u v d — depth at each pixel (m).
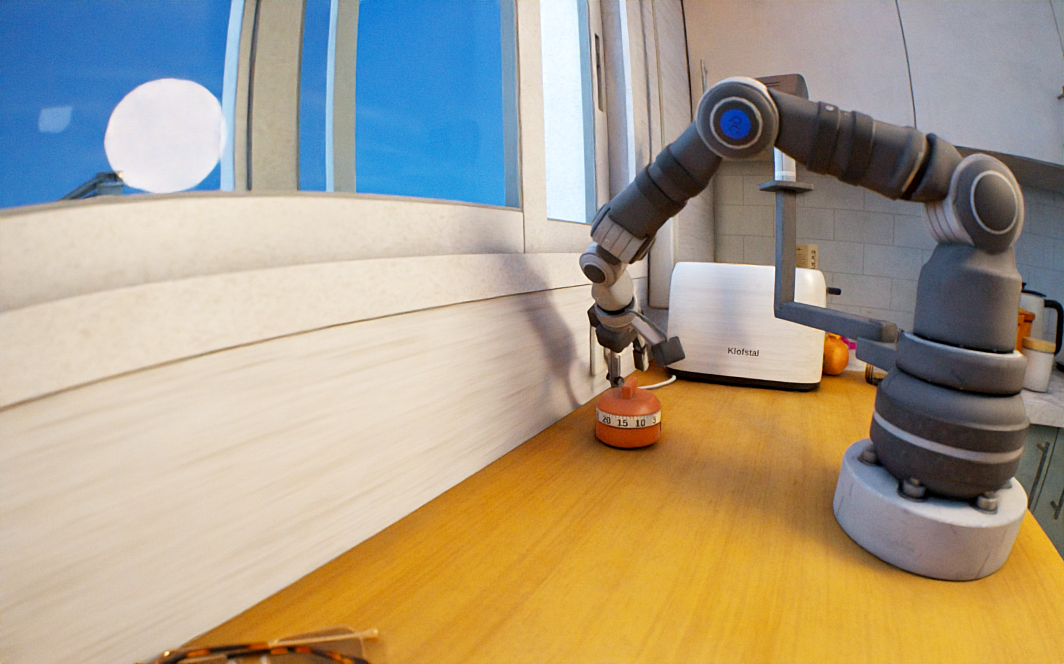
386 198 0.332
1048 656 0.127
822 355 0.641
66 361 0.148
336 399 0.301
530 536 0.335
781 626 0.221
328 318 0.283
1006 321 0.203
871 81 0.793
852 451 0.332
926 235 1.046
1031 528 0.238
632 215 0.363
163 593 0.197
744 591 0.256
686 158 0.311
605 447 0.491
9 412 0.126
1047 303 0.740
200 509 0.220
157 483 0.197
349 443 0.315
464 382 0.419
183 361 0.207
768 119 0.255
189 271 0.213
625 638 0.230
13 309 0.130
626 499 0.382
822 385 0.685
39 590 0.133
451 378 0.403
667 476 0.419
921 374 0.250
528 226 0.499
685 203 0.350
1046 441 0.582
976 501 0.221
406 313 0.348
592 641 0.230
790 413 0.565
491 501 0.387
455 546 0.323
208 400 0.222
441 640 0.232
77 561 0.154
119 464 0.178
